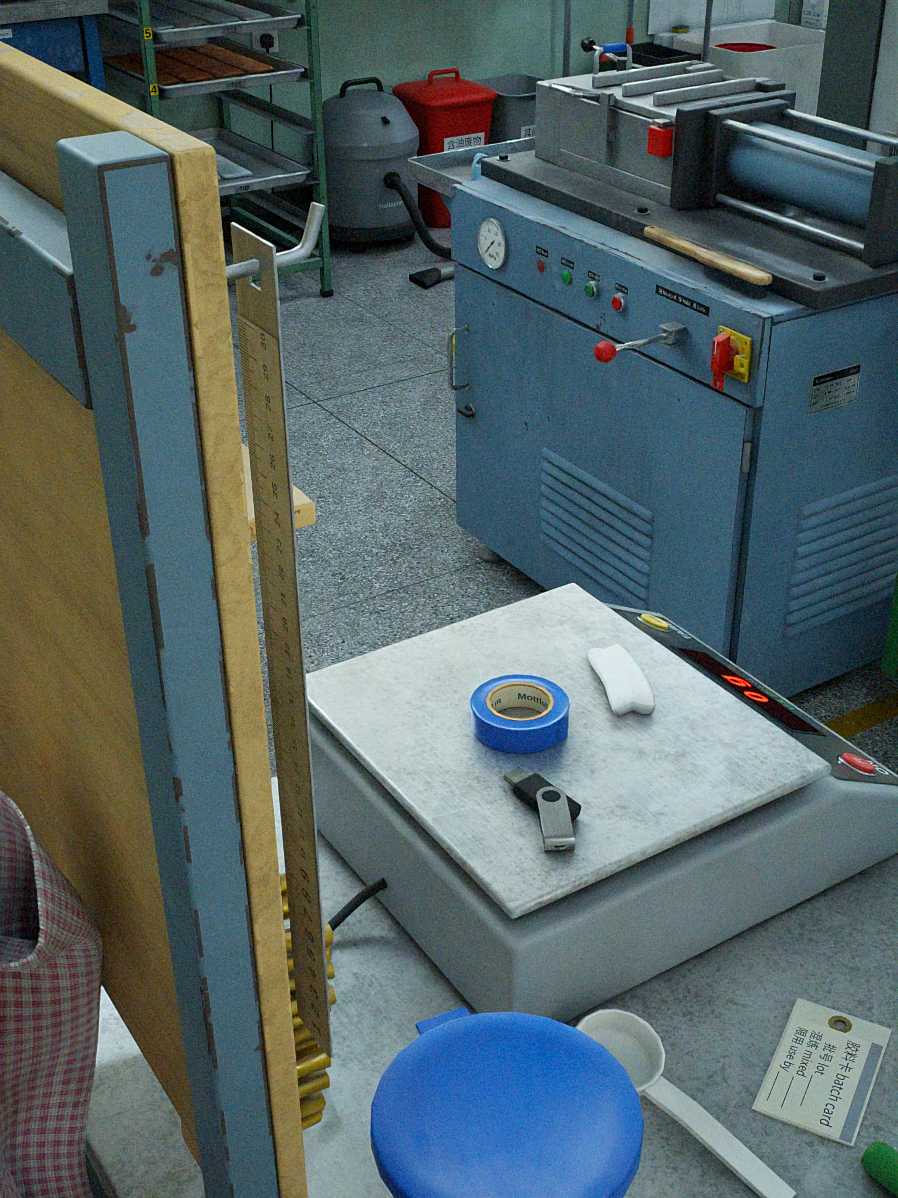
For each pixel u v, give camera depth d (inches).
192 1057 20.96
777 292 82.60
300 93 184.04
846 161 82.47
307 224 17.39
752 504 85.88
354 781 36.21
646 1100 31.95
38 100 17.27
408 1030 33.69
